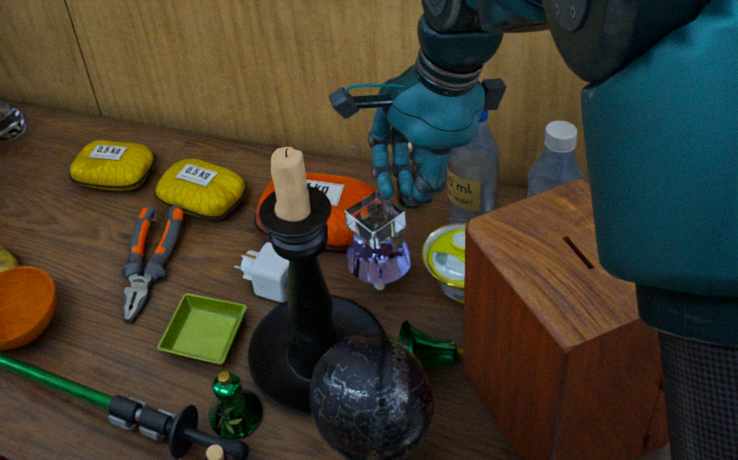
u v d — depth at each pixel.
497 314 0.636
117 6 1.166
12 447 0.779
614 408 0.594
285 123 1.137
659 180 0.219
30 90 1.391
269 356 0.825
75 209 1.113
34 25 1.284
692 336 0.219
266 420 0.760
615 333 0.537
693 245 0.209
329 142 1.116
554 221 0.636
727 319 0.210
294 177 0.664
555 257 0.601
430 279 0.883
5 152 1.277
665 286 0.217
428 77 0.650
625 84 0.231
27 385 0.847
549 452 0.604
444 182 0.705
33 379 0.823
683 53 0.214
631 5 0.217
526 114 0.936
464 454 0.691
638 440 0.637
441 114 0.655
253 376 0.798
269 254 0.896
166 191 1.056
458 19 0.579
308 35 1.027
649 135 0.222
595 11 0.236
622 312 0.544
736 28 0.206
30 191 1.169
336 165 1.099
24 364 0.838
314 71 1.056
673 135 0.215
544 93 0.908
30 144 1.285
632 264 0.228
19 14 1.287
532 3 0.457
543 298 0.569
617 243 0.235
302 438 0.735
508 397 0.661
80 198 1.133
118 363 0.854
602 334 0.532
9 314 0.935
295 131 1.136
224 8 1.070
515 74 0.913
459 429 0.714
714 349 0.217
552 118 0.922
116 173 1.111
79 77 1.304
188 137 1.225
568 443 0.599
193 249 0.998
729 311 0.210
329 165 1.102
